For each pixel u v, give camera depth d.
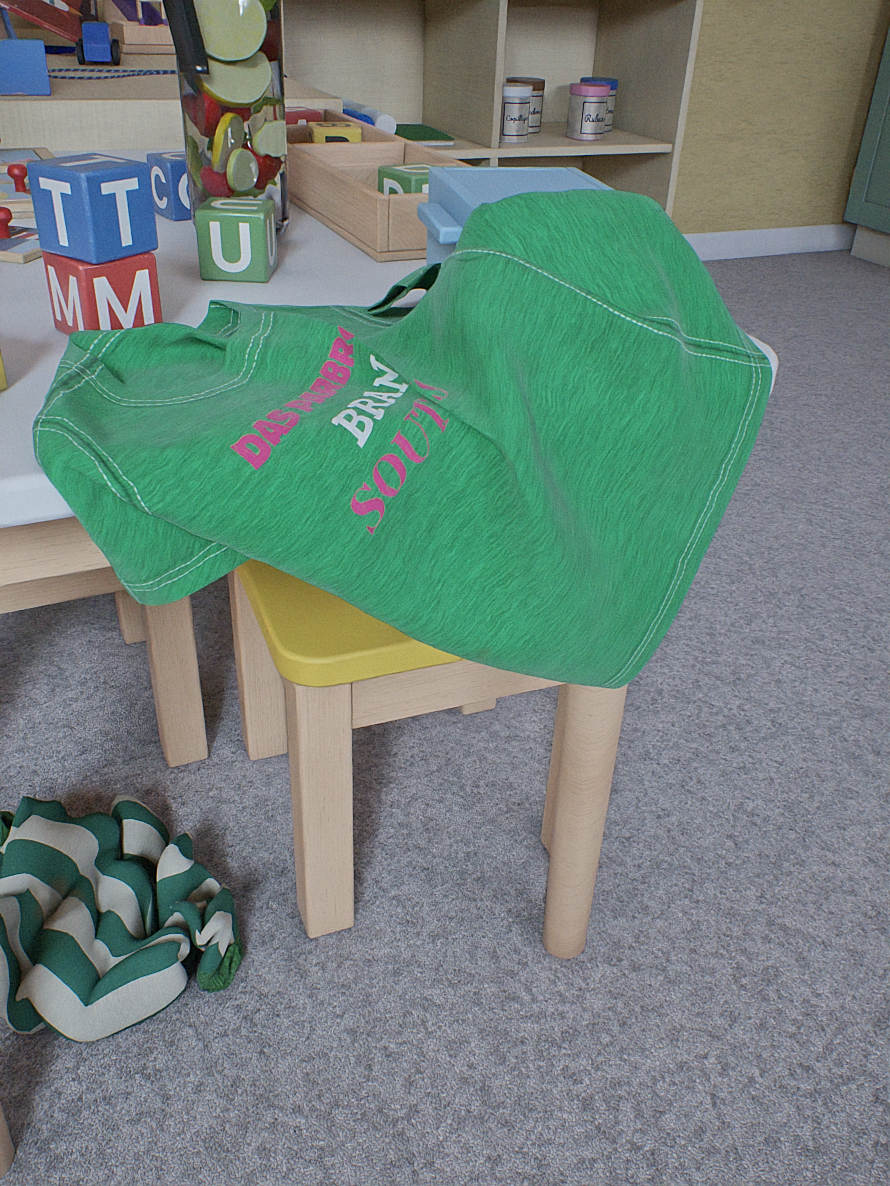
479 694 0.718
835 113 2.636
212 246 0.582
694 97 2.446
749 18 2.401
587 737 0.655
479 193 0.493
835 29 2.512
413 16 2.071
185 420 0.407
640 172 2.199
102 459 0.371
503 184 0.516
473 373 0.441
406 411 0.426
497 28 1.825
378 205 0.626
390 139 0.842
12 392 0.434
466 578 0.462
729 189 2.619
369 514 0.421
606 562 0.486
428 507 0.441
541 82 2.081
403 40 2.087
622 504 0.488
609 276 0.451
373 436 0.415
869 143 2.618
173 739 0.919
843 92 2.614
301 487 0.403
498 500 0.443
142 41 1.454
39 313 0.528
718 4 2.351
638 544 0.500
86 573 0.806
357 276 0.615
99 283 0.473
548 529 0.441
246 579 0.719
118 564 0.394
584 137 2.068
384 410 0.423
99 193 0.452
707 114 2.483
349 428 0.413
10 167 0.725
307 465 0.403
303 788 0.695
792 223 2.758
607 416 0.461
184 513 0.385
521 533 0.444
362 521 0.420
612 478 0.478
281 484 0.399
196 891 0.771
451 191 0.504
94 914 0.729
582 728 0.653
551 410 0.449
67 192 0.452
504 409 0.426
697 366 0.477
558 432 0.454
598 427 0.461
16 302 0.543
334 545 0.416
